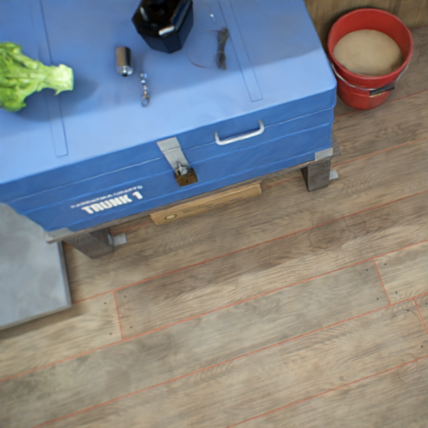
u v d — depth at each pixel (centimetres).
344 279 159.4
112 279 159.4
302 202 168.7
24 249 155.0
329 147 139.8
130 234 164.7
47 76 105.3
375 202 168.7
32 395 147.3
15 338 153.0
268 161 135.7
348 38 171.8
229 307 156.3
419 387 148.1
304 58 115.4
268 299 157.2
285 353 151.5
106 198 125.2
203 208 164.1
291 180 171.5
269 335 153.3
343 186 170.7
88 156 106.6
